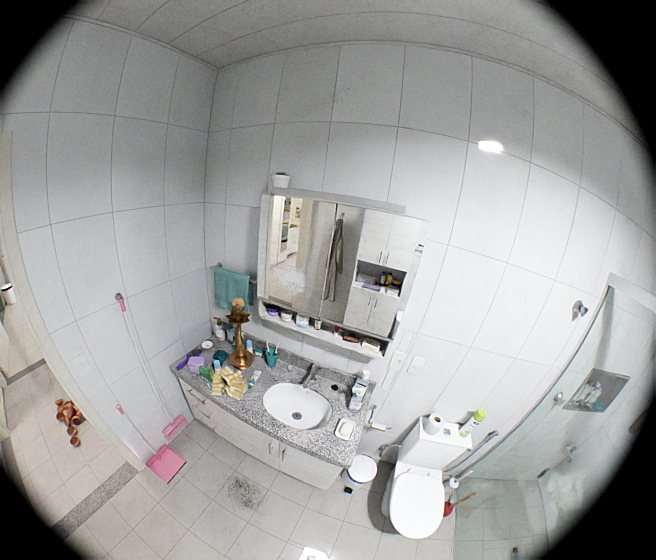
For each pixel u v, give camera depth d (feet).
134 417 3.124
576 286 1.809
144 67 1.753
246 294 3.932
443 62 1.739
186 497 2.941
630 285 0.951
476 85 1.691
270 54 2.501
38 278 1.427
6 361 2.916
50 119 0.978
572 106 1.052
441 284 2.804
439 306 2.905
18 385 2.764
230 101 3.105
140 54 1.564
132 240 2.796
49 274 1.580
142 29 1.249
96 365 2.389
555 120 1.312
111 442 2.489
